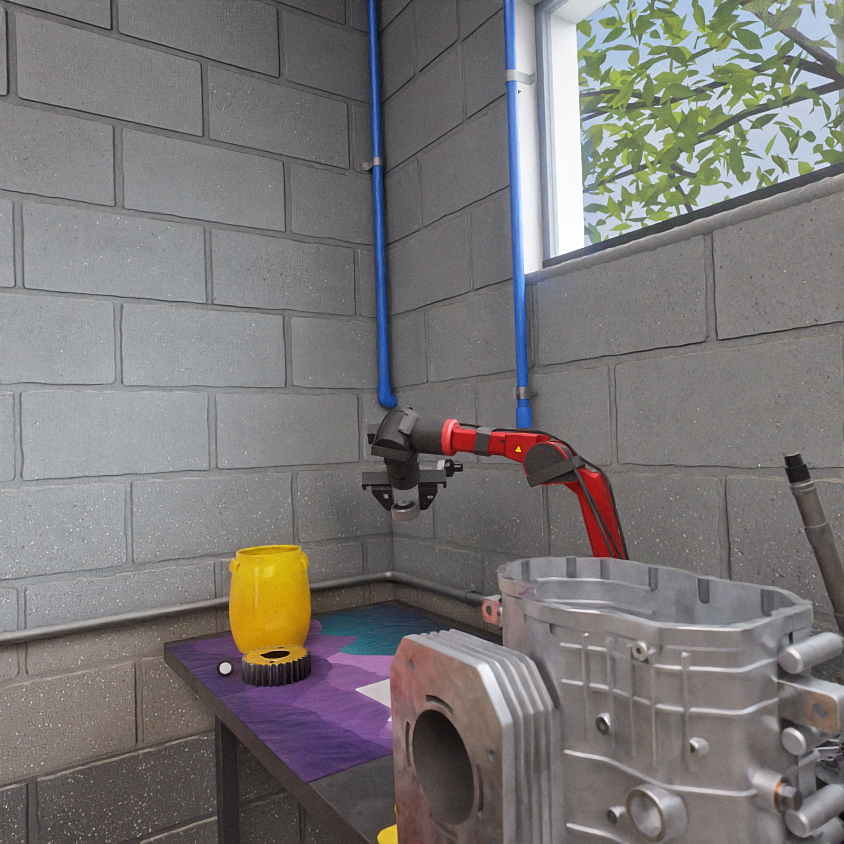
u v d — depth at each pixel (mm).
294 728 1051
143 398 1540
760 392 1012
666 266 1143
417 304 1770
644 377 1184
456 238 1627
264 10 1736
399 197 1834
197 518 1598
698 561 1101
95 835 1454
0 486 1383
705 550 1090
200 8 1644
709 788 494
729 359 1052
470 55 1571
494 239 1510
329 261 1814
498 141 1493
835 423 925
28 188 1427
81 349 1473
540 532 1404
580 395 1307
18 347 1407
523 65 1455
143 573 1528
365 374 1864
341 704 1140
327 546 1785
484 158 1534
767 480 1004
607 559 767
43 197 1445
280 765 964
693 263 1100
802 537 963
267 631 1390
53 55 1462
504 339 1489
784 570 985
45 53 1453
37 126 1441
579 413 1309
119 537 1502
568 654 561
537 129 1472
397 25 1828
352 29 1884
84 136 1491
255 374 1689
